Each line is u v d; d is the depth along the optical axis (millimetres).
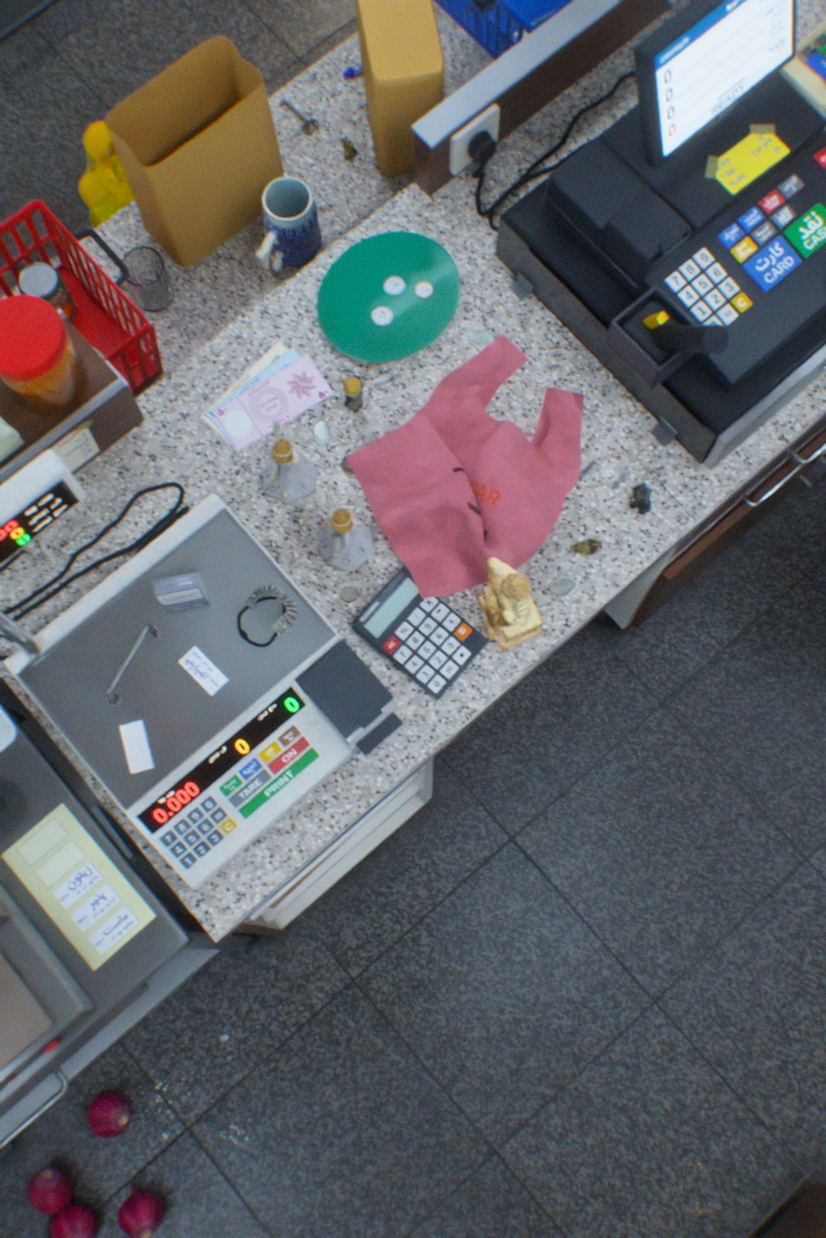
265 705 1642
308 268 1897
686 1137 2450
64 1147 2454
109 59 3026
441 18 2230
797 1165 2439
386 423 1838
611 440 1829
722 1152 2443
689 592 2706
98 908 1676
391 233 1894
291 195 2045
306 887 2302
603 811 2598
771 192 1735
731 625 2688
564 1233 2412
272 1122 2462
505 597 1630
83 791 2355
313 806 1708
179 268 2120
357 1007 2511
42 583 1785
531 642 1760
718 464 1819
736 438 1743
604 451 1825
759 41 1642
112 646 1647
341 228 2135
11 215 2929
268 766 1649
